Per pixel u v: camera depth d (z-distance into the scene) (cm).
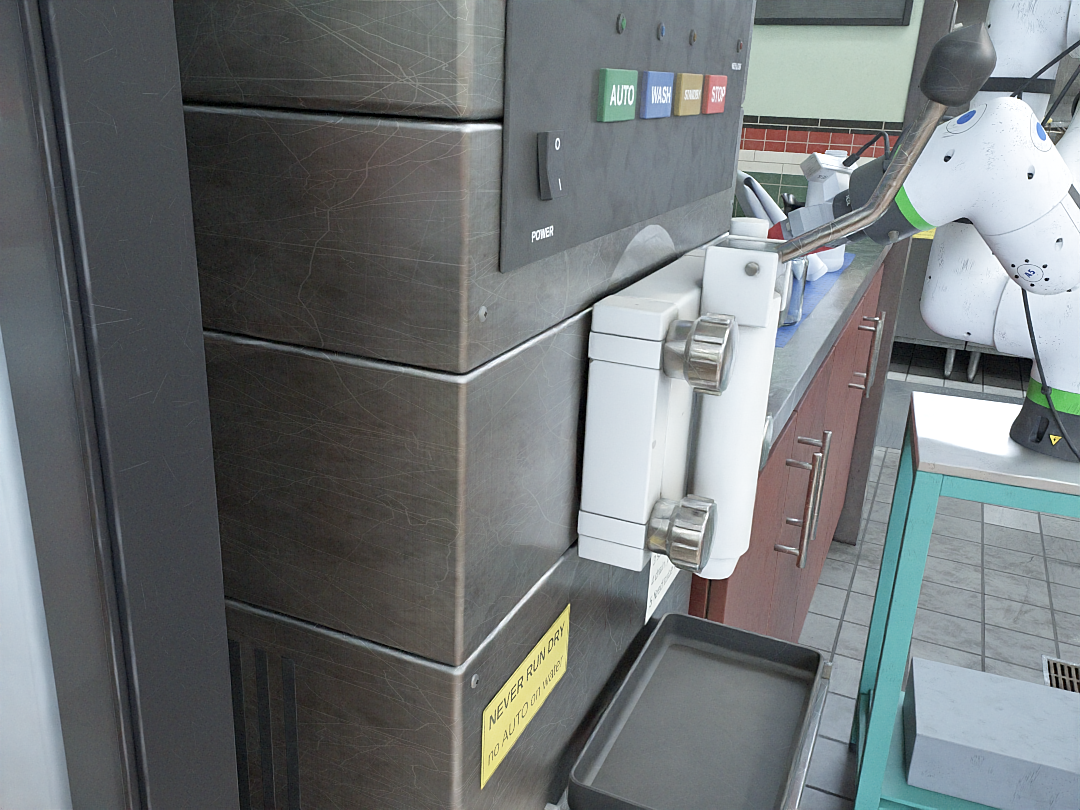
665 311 51.5
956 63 49.9
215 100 41.8
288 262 42.6
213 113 41.9
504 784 54.1
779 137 242.5
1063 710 158.5
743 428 60.3
